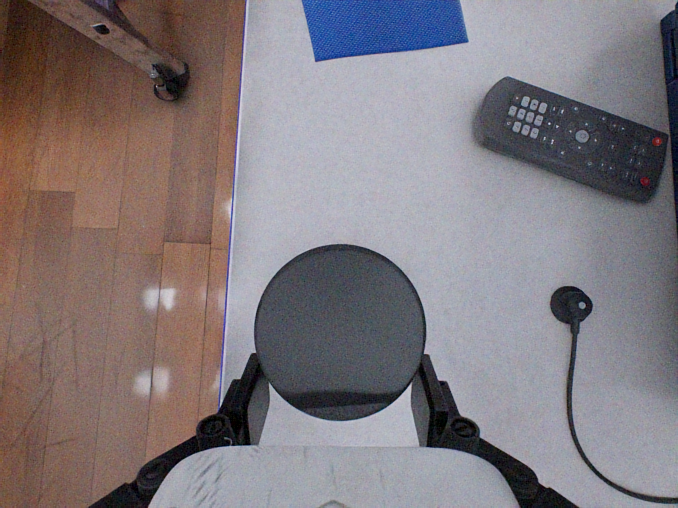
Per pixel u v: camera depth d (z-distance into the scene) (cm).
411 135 34.8
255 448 11.3
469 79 35.6
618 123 32.7
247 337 32.4
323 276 16.3
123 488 12.4
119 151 116.6
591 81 35.8
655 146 32.5
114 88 119.0
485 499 9.9
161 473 12.6
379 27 36.0
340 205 33.9
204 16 122.5
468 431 13.8
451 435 13.6
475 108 35.2
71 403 107.6
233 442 13.3
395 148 34.7
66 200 114.6
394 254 33.5
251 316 32.6
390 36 35.9
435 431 14.5
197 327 110.7
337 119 34.9
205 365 109.5
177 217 114.5
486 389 32.2
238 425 14.7
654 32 36.5
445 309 33.0
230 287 32.9
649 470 31.7
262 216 33.7
